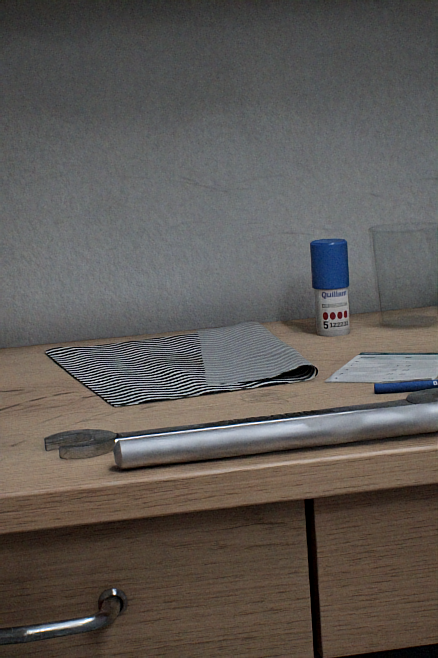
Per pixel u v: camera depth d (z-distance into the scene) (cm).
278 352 142.6
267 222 163.6
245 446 111.4
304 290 165.5
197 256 162.9
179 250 162.4
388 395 128.2
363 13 162.0
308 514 126.3
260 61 160.9
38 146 158.2
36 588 111.4
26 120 157.6
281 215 163.8
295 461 110.4
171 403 130.6
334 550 115.0
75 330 161.7
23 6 155.8
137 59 158.6
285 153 162.8
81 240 160.4
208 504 109.5
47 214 159.4
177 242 162.2
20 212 158.9
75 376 143.2
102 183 159.9
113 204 160.4
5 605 111.1
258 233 163.6
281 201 163.6
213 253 163.1
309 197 164.0
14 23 155.9
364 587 115.8
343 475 111.0
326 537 114.7
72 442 118.5
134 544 112.2
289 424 112.2
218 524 113.1
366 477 111.3
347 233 165.4
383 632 116.7
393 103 164.1
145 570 112.6
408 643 117.2
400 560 116.0
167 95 159.7
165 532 112.4
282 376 137.3
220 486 109.5
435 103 164.9
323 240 155.2
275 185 163.2
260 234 163.7
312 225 164.5
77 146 158.9
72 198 159.6
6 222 158.8
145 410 128.7
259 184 162.9
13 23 155.9
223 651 114.6
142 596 112.9
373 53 162.9
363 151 164.3
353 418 112.9
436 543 116.3
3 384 142.6
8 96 156.9
